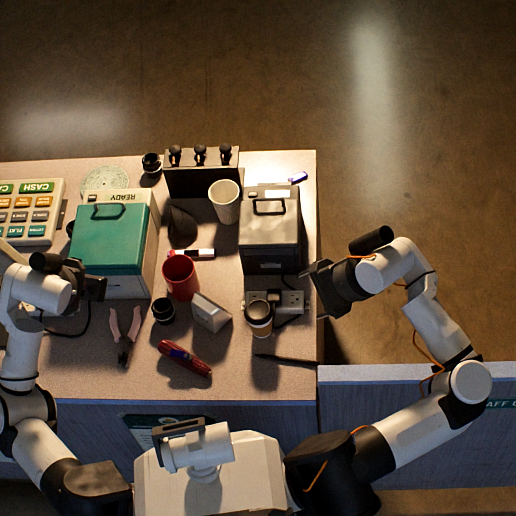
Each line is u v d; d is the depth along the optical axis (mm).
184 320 1935
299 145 3382
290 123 3456
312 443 1339
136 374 1866
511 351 2777
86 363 1893
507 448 2079
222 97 3579
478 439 2018
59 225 2124
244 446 1334
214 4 3951
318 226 2295
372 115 3441
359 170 3281
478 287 2932
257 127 3459
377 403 1817
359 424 1936
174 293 1934
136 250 1860
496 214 3103
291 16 3847
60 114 3620
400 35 3709
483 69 3544
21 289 1421
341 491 1283
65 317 1969
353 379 1704
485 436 1998
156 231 2036
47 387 1866
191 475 1276
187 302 1962
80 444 2190
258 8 3903
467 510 2484
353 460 1293
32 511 2604
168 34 3855
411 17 3775
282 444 2114
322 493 1300
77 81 3732
